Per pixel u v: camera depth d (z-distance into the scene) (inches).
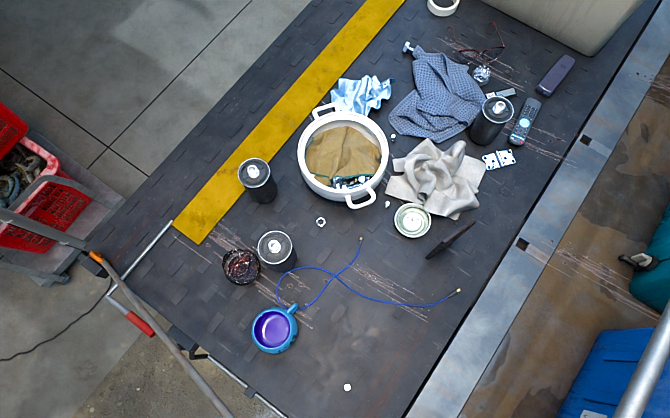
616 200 40.33
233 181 40.77
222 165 41.28
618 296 37.61
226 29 82.33
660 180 40.93
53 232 53.93
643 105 43.42
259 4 84.13
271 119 42.79
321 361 36.05
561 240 39.17
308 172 37.12
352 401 35.10
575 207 40.13
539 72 44.66
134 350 64.41
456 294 37.72
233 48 80.98
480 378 35.61
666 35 46.02
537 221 39.72
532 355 36.14
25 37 81.96
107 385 62.93
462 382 35.51
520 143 41.32
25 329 65.39
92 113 76.83
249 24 82.67
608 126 42.71
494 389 35.34
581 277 38.13
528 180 40.98
